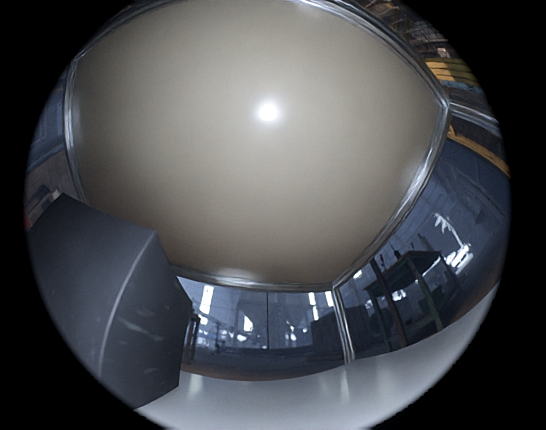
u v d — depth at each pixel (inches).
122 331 2.21
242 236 18.48
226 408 2.70
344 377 6.99
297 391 6.13
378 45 5.09
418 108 8.09
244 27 5.56
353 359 13.30
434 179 205.05
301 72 8.29
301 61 7.67
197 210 15.98
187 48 6.15
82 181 11.79
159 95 8.40
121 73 5.42
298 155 12.61
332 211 16.40
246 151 12.33
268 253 20.66
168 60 6.46
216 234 18.28
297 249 20.30
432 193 211.41
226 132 11.26
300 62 7.74
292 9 4.16
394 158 12.19
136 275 4.12
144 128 9.96
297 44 6.68
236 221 16.99
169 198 14.91
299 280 26.43
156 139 10.86
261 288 24.65
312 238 19.02
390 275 38.39
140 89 7.46
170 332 6.37
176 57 6.48
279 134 11.51
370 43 5.24
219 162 12.82
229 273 24.32
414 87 6.72
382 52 5.49
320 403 3.01
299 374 32.37
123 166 11.92
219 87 8.91
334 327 66.67
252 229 17.77
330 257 22.07
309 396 4.58
